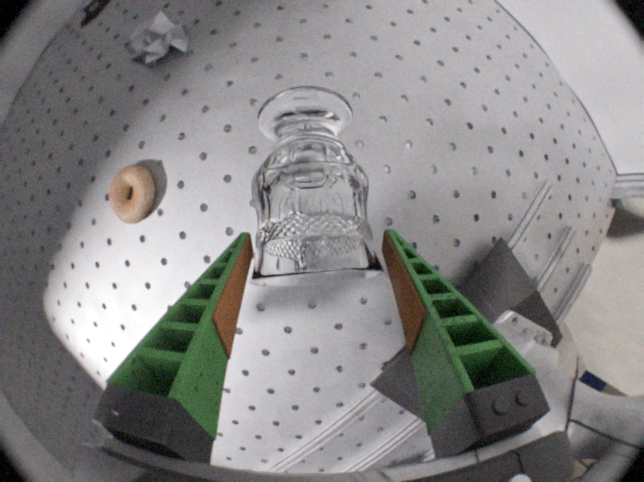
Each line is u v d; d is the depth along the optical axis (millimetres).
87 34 304
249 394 393
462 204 376
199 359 66
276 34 337
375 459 401
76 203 347
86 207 349
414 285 92
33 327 363
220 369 81
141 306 371
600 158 381
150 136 344
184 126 346
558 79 359
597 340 1096
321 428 406
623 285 649
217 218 363
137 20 313
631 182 331
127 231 358
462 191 374
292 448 409
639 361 675
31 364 372
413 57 349
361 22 339
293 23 335
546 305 377
